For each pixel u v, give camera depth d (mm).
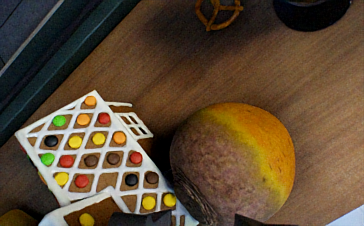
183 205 312
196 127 276
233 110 281
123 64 425
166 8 398
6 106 479
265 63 349
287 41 340
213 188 254
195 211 291
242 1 359
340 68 319
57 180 301
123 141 333
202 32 379
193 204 284
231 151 252
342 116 319
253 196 252
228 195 252
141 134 377
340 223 385
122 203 303
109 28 428
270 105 348
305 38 332
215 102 373
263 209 261
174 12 394
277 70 344
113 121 344
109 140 333
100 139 329
